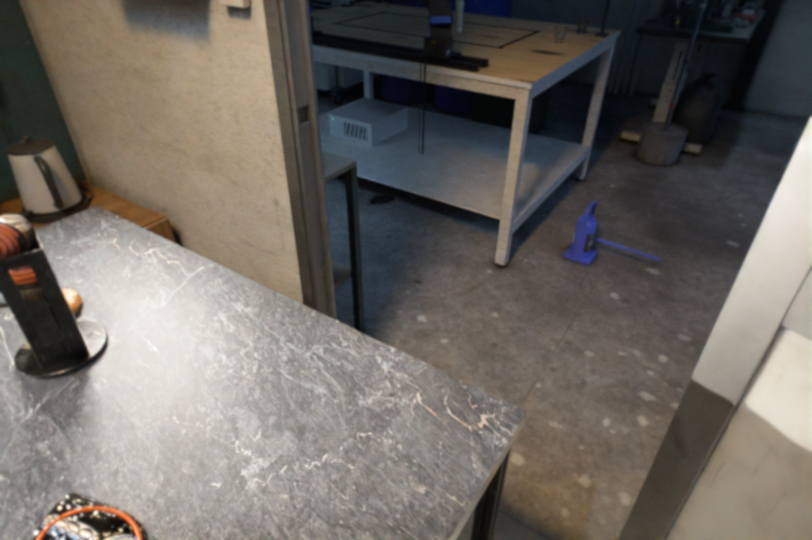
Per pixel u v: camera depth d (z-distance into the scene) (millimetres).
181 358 871
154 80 1428
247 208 1474
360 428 758
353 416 775
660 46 4601
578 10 4822
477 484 686
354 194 1752
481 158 2991
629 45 4558
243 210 1489
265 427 758
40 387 818
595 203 2440
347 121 3139
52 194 1547
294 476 694
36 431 751
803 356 758
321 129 3352
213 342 903
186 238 1750
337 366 859
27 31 1638
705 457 934
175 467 704
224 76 1264
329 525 640
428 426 761
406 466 707
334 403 795
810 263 697
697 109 3669
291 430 754
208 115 1371
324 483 686
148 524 640
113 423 762
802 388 775
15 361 847
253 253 1567
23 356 857
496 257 2487
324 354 881
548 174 2819
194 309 976
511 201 2294
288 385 824
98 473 696
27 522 642
